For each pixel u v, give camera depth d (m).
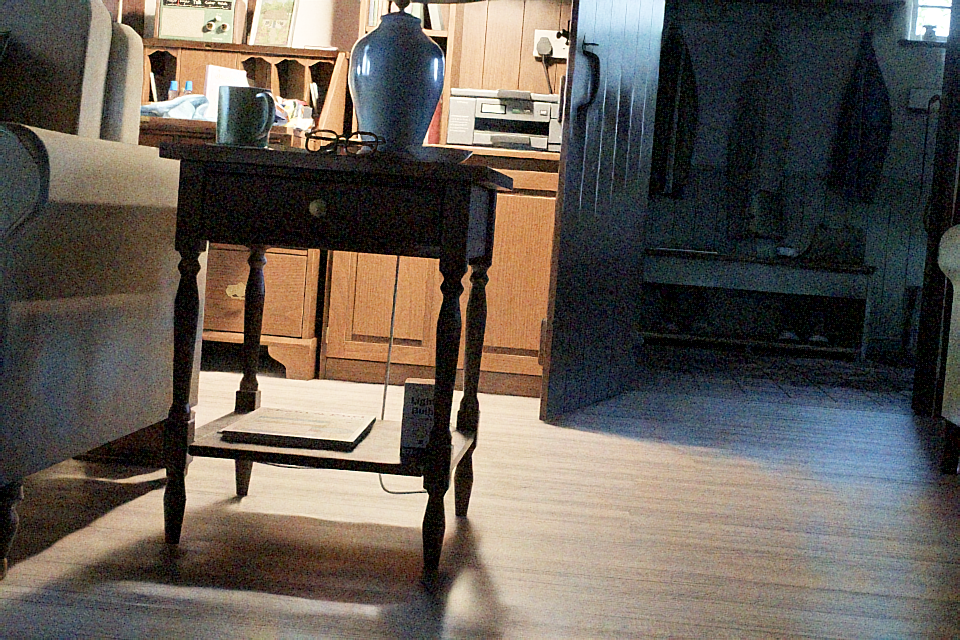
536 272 4.422
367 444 2.350
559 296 3.911
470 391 2.597
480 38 4.843
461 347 4.457
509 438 3.598
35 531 2.254
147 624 1.813
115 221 2.173
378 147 2.418
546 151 4.437
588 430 3.847
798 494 3.113
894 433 4.279
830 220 7.163
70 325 2.103
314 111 4.763
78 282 2.120
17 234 1.875
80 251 2.117
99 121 2.623
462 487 2.604
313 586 2.055
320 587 2.052
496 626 1.924
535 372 4.438
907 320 6.982
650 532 2.602
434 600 2.030
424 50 2.391
